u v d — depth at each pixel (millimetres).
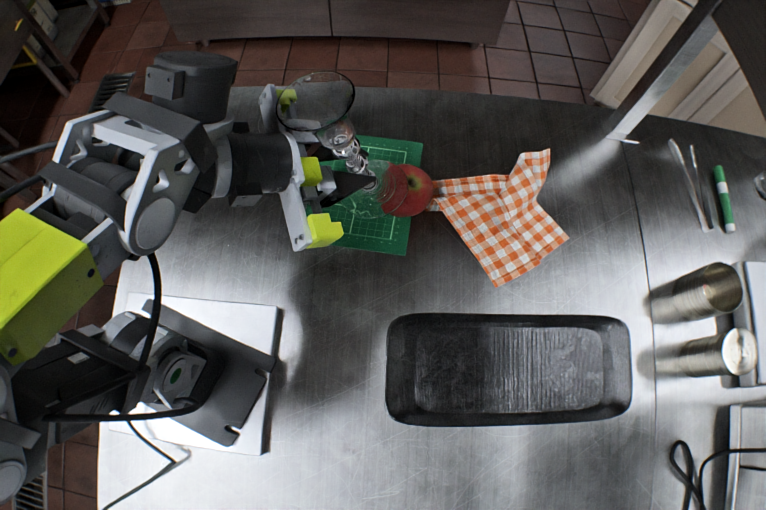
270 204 586
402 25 1548
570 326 525
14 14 1176
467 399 497
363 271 556
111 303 1389
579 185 601
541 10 1890
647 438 480
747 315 495
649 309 539
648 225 581
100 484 455
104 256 236
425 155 613
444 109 641
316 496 462
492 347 518
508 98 651
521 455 478
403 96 649
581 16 1890
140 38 1819
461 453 481
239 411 472
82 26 1662
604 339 518
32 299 184
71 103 1690
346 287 549
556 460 475
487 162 611
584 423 490
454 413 491
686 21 410
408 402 493
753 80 324
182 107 274
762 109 318
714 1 350
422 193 526
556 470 470
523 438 486
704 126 649
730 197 601
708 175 613
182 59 267
